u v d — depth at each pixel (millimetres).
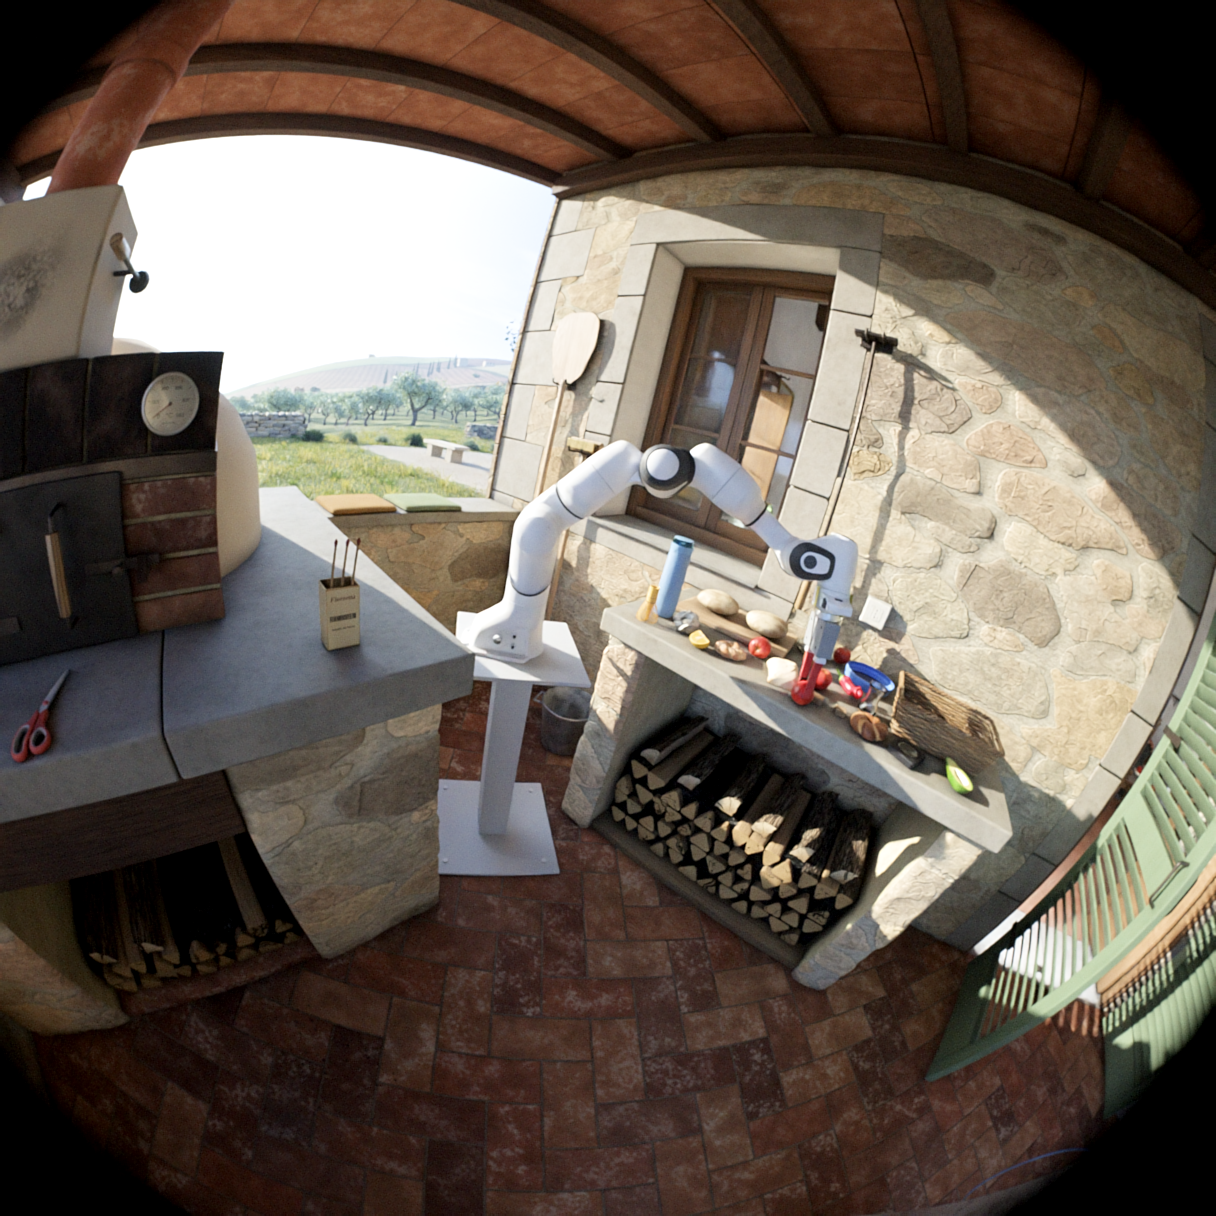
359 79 574
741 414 1749
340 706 558
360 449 10506
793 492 1380
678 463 864
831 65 405
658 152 1251
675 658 1140
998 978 754
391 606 815
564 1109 563
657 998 929
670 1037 802
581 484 954
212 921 608
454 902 1127
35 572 267
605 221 1626
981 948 937
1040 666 852
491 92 819
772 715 974
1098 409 557
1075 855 1317
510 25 436
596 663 2129
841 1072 612
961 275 760
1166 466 385
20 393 157
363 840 762
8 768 143
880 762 798
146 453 395
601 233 1655
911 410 1040
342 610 615
